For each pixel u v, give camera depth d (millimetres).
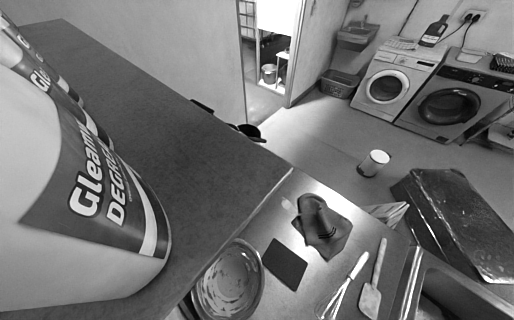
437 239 1261
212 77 1278
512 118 1985
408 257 641
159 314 105
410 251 651
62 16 635
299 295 558
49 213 51
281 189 802
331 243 639
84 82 297
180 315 477
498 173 1817
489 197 1653
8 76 66
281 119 2480
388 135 2217
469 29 1819
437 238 1261
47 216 51
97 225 67
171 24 907
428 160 1949
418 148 2065
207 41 1105
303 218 684
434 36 1852
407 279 578
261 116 2538
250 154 184
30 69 120
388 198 1675
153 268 105
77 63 350
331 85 2696
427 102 1917
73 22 661
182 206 149
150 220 104
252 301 517
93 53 383
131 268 88
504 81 1507
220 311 514
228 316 500
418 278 575
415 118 2118
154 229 106
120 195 84
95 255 68
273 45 4332
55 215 53
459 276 576
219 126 214
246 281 583
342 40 2357
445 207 1260
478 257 1057
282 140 2213
